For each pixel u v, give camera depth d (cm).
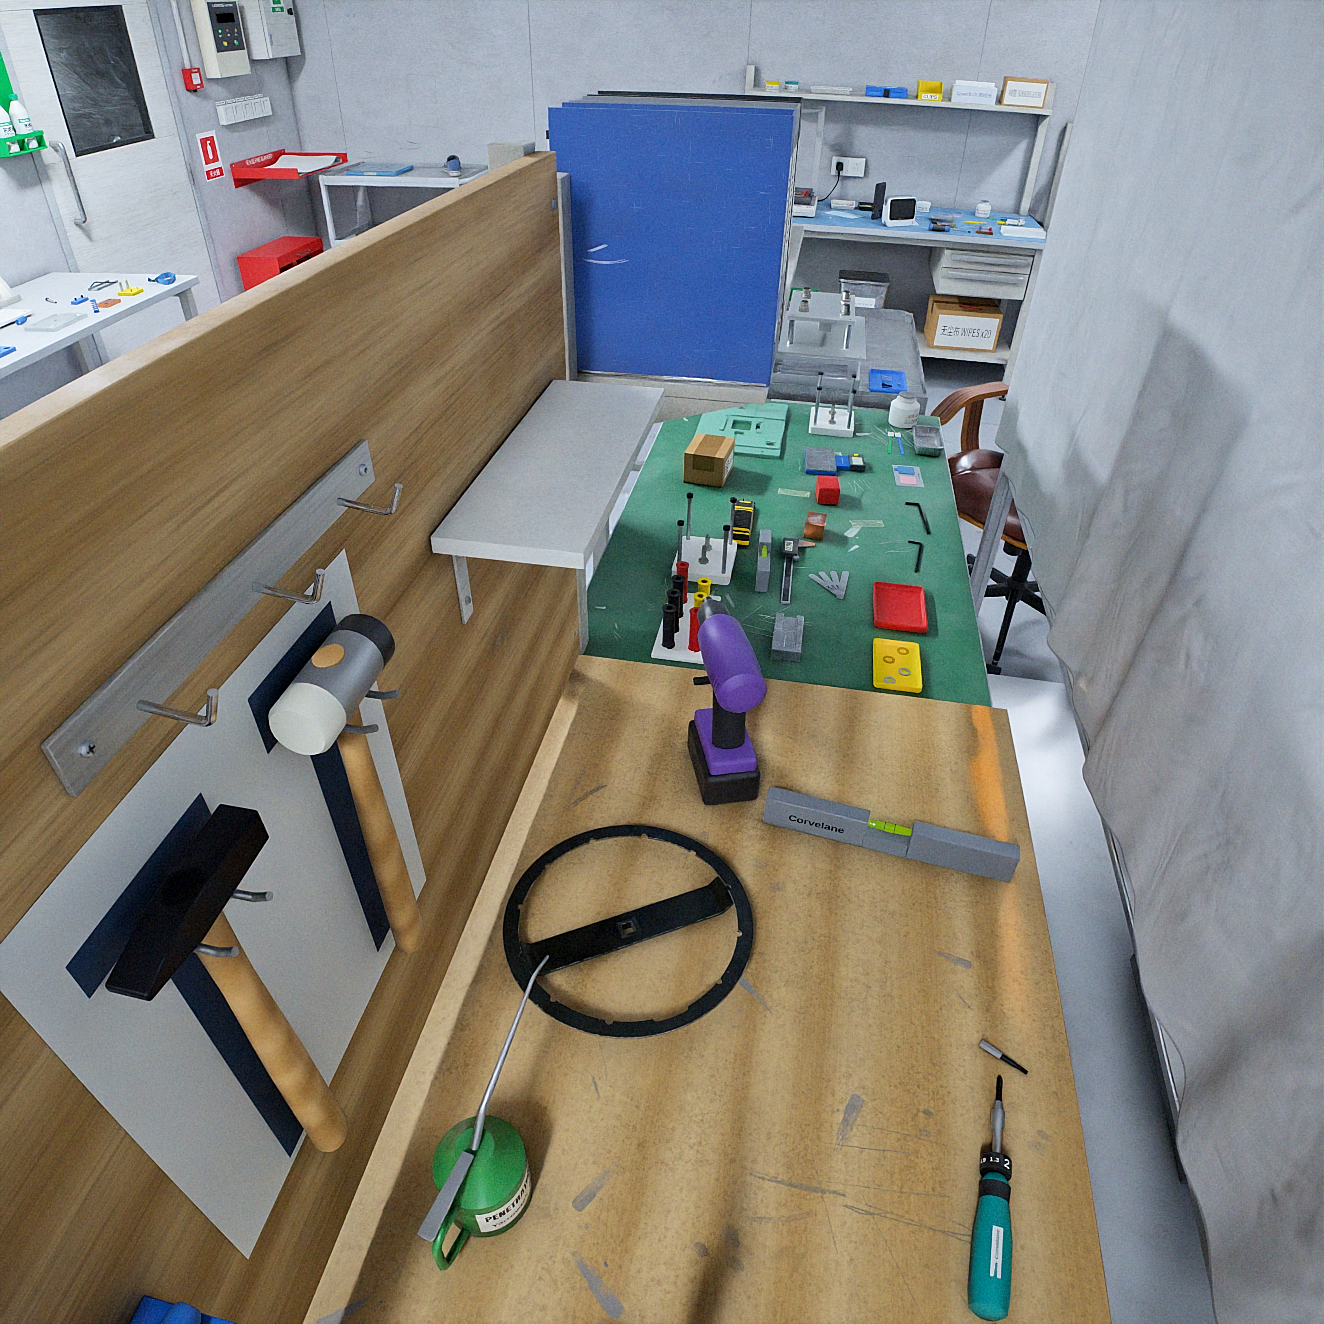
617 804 109.2
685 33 423.3
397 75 457.7
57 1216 36.8
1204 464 87.4
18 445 30.9
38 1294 35.8
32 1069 34.8
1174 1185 129.4
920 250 467.1
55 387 347.3
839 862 102.5
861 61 417.2
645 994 88.7
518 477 77.7
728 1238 70.8
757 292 106.3
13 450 30.7
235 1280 52.4
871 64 417.2
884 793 111.3
